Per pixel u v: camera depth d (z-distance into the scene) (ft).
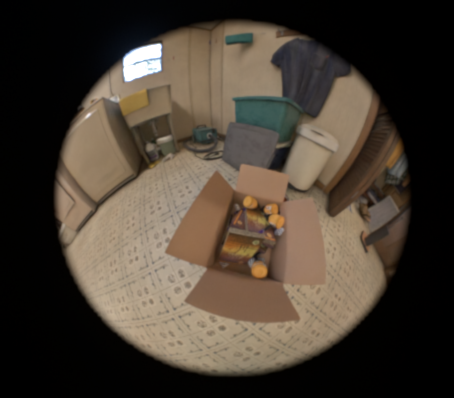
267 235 0.890
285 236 0.873
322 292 0.562
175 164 2.613
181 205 1.593
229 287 0.484
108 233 0.918
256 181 1.210
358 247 0.799
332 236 1.155
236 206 1.440
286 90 1.221
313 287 0.671
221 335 0.348
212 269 0.669
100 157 0.830
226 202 1.081
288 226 0.908
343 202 1.093
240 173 1.237
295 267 0.593
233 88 2.279
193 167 2.453
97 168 0.862
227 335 0.352
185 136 4.354
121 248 0.854
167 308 0.504
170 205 1.580
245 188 1.248
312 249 0.605
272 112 1.152
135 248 0.950
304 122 1.553
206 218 0.816
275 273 0.756
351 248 0.864
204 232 0.760
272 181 1.168
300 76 0.624
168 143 2.792
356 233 1.044
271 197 1.193
